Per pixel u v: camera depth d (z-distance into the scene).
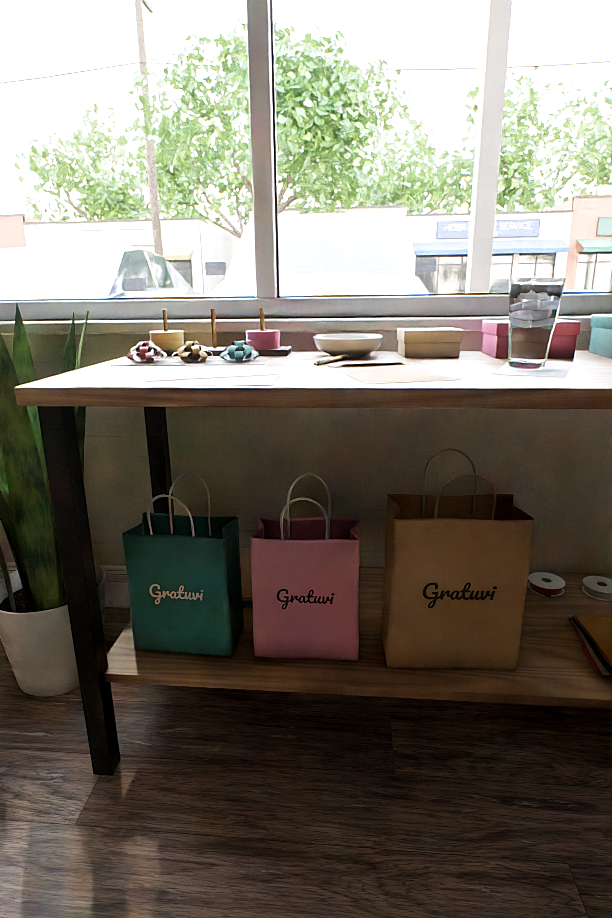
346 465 1.480
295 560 1.009
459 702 1.264
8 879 0.893
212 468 1.518
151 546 1.031
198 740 1.166
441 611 0.998
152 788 1.054
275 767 1.097
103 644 1.032
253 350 1.128
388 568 1.085
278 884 0.880
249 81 1.271
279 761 1.111
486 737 1.164
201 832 0.966
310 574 1.013
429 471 1.464
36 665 1.257
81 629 0.989
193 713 1.241
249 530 1.562
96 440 1.526
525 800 1.019
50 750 1.146
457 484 1.467
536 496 1.457
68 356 1.317
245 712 1.242
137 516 1.582
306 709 1.249
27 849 0.941
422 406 0.798
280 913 0.838
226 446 1.496
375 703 1.264
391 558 1.067
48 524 1.193
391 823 0.978
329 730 1.188
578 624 1.145
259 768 1.095
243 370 0.984
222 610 1.047
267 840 0.951
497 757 1.113
